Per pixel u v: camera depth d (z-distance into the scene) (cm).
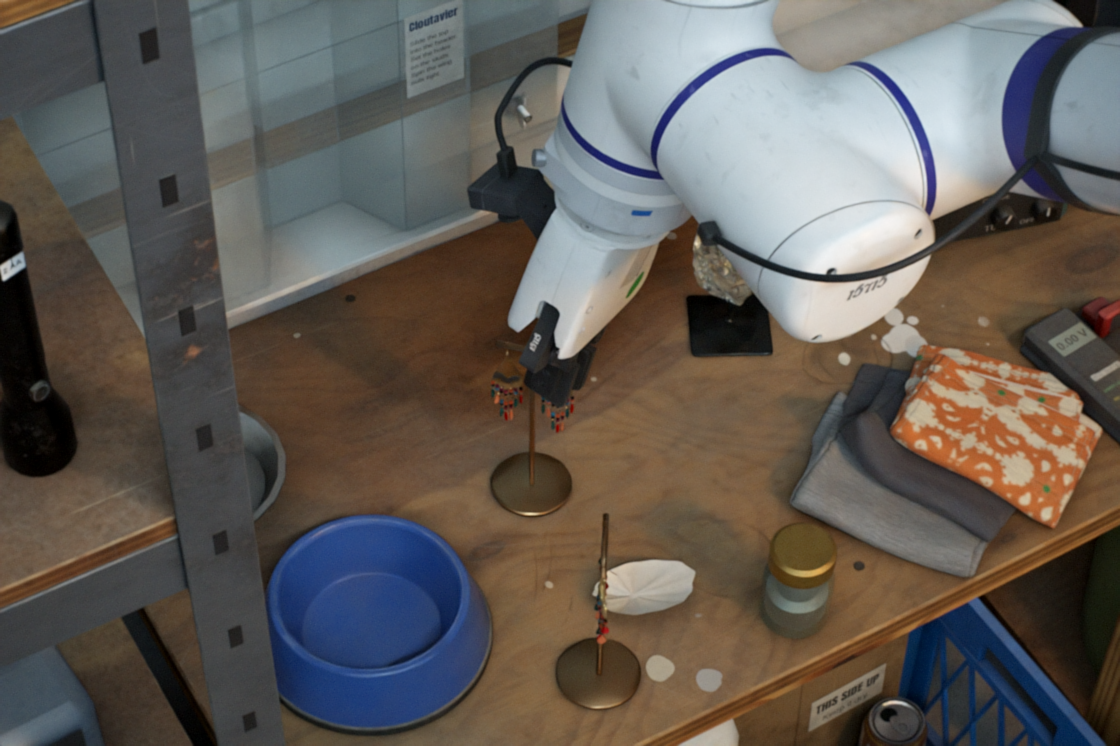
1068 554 258.5
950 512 169.8
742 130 133.2
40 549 109.5
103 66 89.7
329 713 158.9
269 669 122.4
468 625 160.5
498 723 160.5
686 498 172.8
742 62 135.4
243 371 179.8
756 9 135.5
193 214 97.5
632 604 166.4
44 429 110.1
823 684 238.6
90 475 112.3
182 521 110.7
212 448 108.2
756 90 134.2
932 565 168.5
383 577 167.0
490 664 163.5
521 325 155.1
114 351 117.2
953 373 177.7
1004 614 253.4
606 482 173.6
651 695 162.1
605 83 140.2
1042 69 130.0
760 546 170.2
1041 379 179.0
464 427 176.7
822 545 161.3
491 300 184.7
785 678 163.7
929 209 136.8
